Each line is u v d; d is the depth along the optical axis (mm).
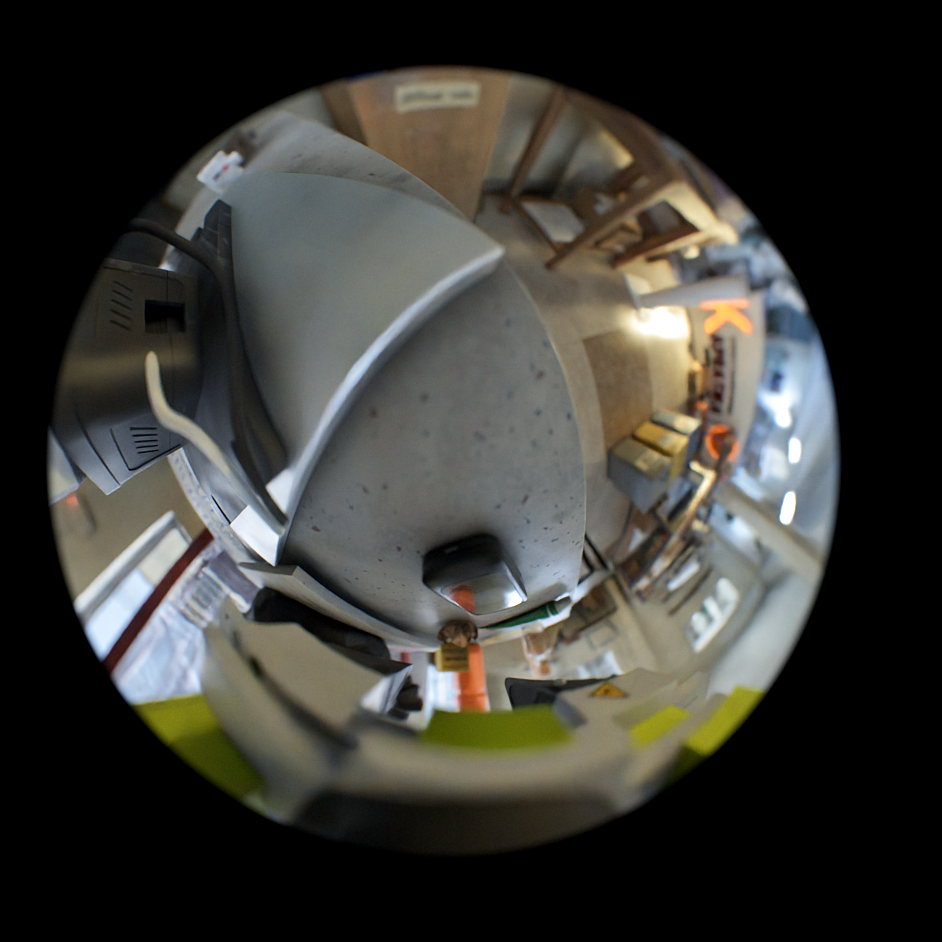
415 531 92
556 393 63
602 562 658
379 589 125
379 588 124
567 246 259
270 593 107
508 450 73
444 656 219
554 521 94
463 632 152
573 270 440
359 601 144
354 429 68
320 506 85
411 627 187
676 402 713
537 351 55
